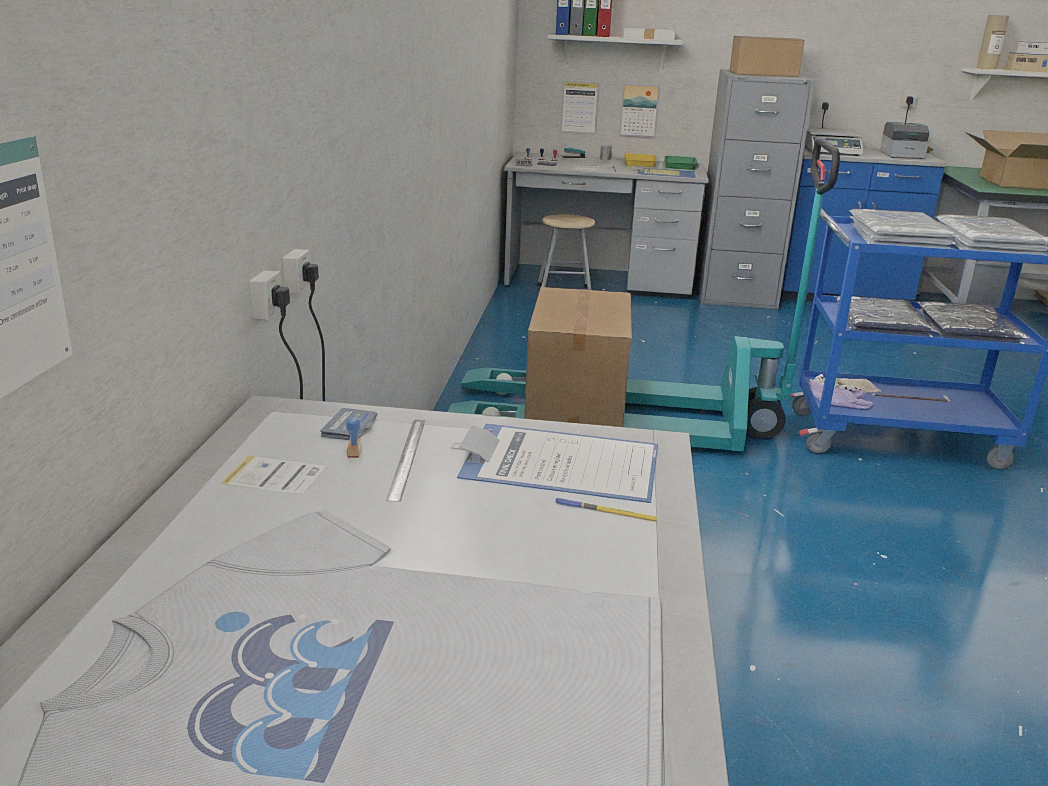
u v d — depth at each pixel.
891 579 2.917
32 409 1.201
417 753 1.004
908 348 4.969
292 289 2.072
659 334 5.017
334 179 2.364
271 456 1.641
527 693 1.098
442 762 0.993
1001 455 3.628
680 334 5.031
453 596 1.270
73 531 1.319
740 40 5.138
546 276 5.476
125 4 1.338
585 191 5.945
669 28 5.563
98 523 1.383
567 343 3.532
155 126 1.451
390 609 1.238
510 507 1.509
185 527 1.414
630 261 5.555
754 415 3.795
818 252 5.533
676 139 5.815
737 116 5.118
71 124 1.233
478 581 1.303
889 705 2.382
